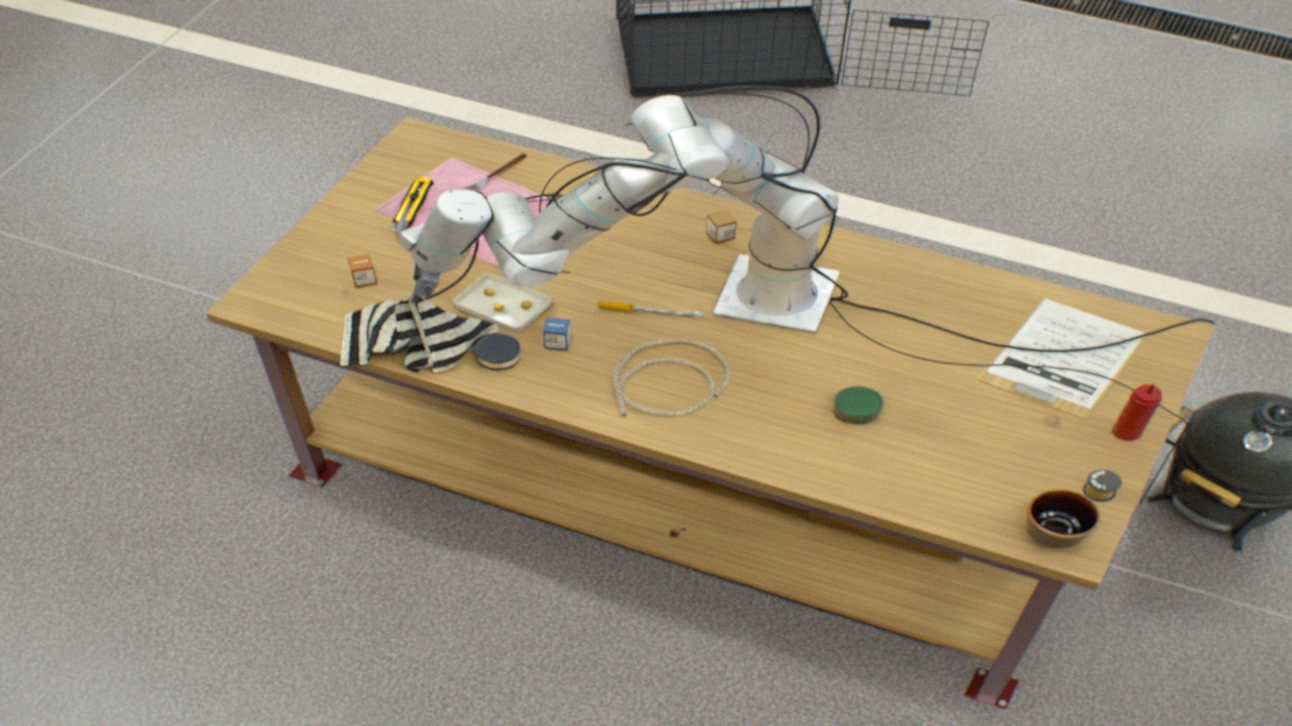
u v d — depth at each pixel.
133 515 4.152
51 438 4.331
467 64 5.396
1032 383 3.367
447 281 3.606
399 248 3.680
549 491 3.931
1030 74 5.311
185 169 5.064
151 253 4.810
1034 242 4.775
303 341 3.490
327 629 3.909
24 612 3.952
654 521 3.865
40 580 4.017
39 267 4.778
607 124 5.173
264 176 5.034
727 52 5.383
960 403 3.339
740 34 5.449
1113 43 5.418
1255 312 4.566
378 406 4.125
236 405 4.400
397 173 3.854
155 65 5.427
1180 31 5.592
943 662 3.814
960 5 5.575
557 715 3.738
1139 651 3.821
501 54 5.429
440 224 3.060
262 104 5.274
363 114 5.229
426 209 3.762
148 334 4.586
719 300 3.532
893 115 5.179
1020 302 3.531
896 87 5.275
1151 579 3.960
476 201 3.072
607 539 3.849
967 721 3.705
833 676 3.795
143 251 4.816
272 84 5.344
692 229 3.705
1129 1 5.579
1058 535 3.002
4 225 4.905
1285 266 4.689
